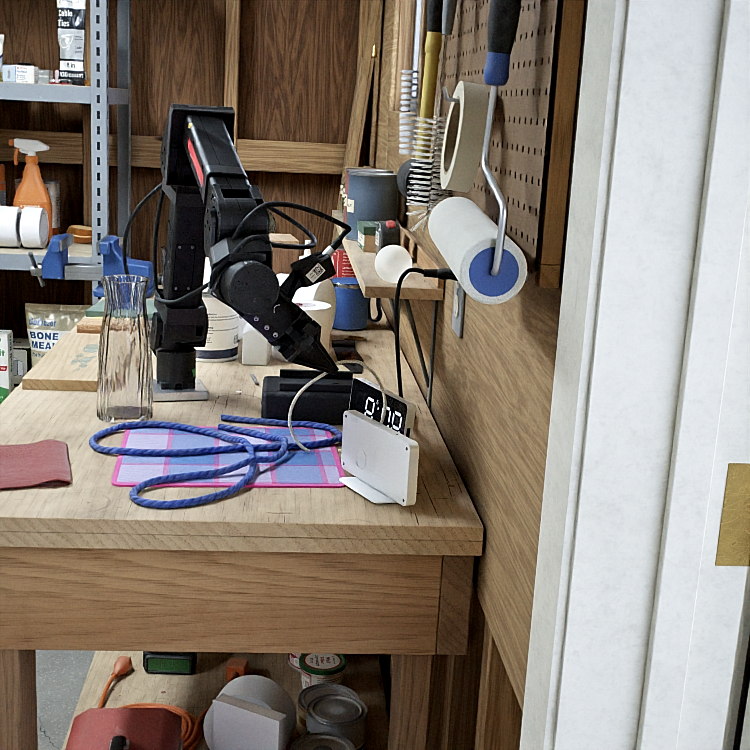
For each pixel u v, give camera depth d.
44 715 2.499
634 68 0.813
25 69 2.791
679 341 0.865
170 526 1.241
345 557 1.297
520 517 1.102
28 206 3.012
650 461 0.887
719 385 0.864
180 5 3.269
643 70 0.813
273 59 3.324
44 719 2.483
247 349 1.982
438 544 1.271
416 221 2.042
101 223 2.853
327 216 1.413
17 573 1.272
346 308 2.323
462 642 1.334
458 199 1.128
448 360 1.603
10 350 3.001
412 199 1.442
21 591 1.278
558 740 0.941
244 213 1.359
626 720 0.941
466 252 0.932
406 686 1.365
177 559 1.282
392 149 2.546
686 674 0.935
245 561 1.289
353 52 3.336
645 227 0.841
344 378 1.719
